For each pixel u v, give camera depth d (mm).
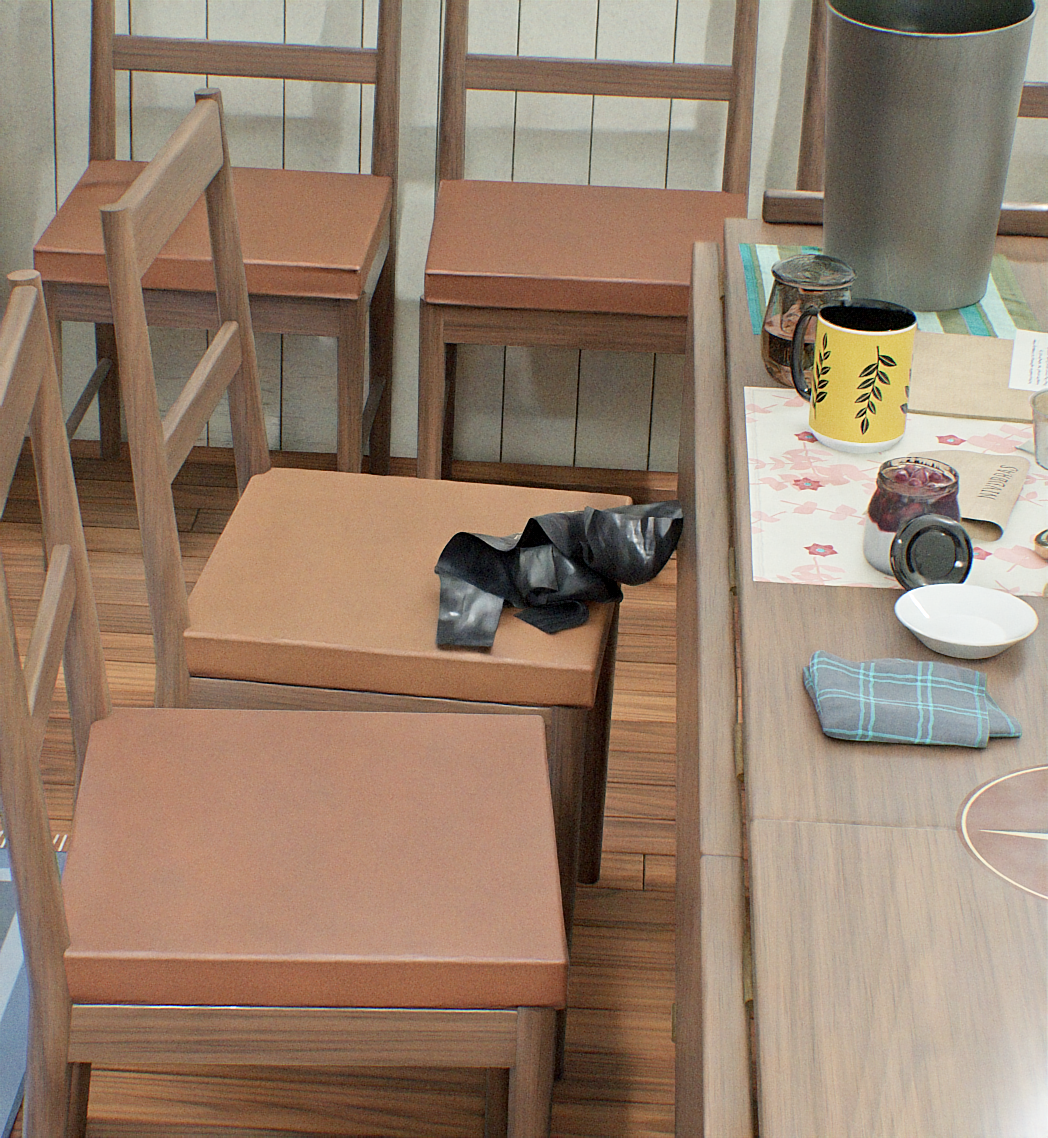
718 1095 1826
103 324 4409
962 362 2904
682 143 4350
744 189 4268
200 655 2923
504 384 4517
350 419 4017
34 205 4437
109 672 3879
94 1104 3009
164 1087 3041
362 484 3261
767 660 2305
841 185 3012
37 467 2642
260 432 3261
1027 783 2140
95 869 2499
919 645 2339
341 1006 2414
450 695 2908
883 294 3036
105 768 2658
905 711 2188
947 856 2041
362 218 4101
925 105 2915
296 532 3139
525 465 4563
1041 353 2936
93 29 4242
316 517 3176
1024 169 4340
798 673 2287
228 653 2918
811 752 2171
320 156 4384
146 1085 3042
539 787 2657
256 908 2452
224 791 2628
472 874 2515
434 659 2894
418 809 2613
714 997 1925
